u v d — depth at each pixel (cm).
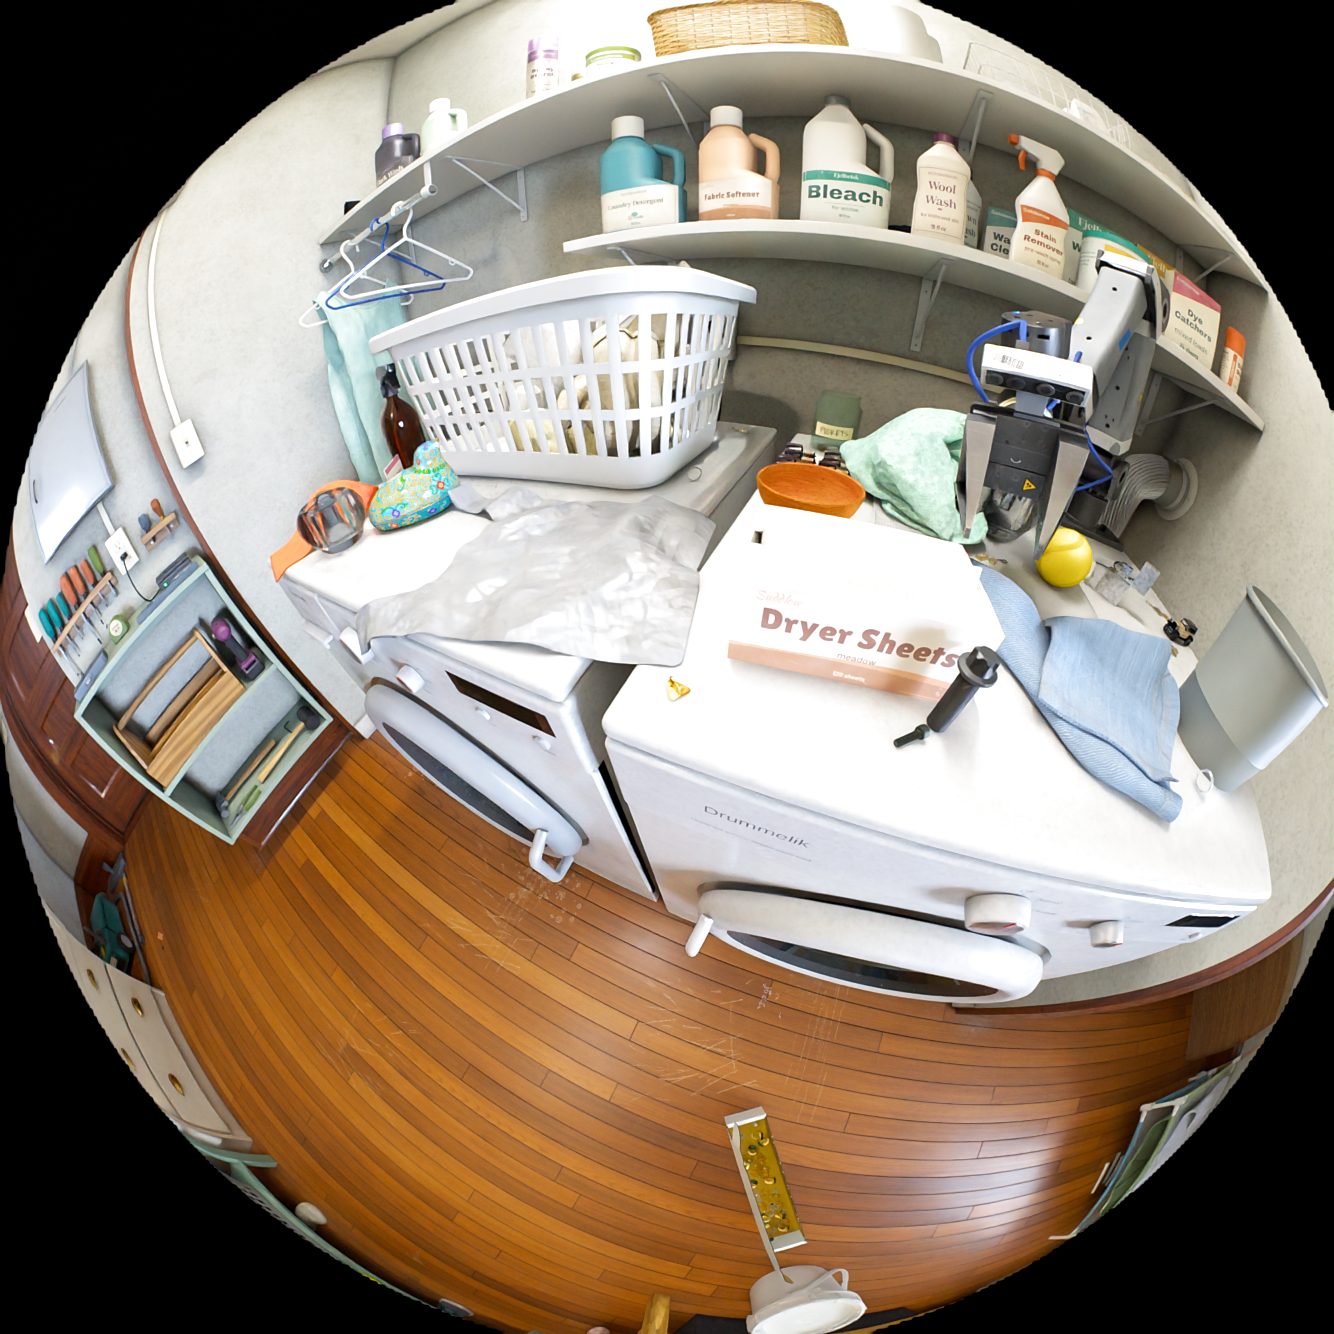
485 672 29.7
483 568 35.4
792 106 30.8
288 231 39.0
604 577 32.8
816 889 33.3
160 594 47.0
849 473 51.8
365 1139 39.8
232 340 45.2
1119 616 32.9
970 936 27.0
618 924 94.4
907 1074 62.3
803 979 83.4
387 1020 68.0
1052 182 17.6
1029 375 19.5
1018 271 29.4
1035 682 24.4
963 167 23.3
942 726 22.8
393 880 97.0
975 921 20.7
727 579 35.0
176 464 45.5
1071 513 45.2
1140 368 23.5
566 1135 54.9
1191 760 19.0
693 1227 37.3
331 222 48.9
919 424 44.2
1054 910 19.7
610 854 65.5
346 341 66.9
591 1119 58.6
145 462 38.5
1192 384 27.0
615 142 36.5
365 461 91.7
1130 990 28.2
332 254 56.8
